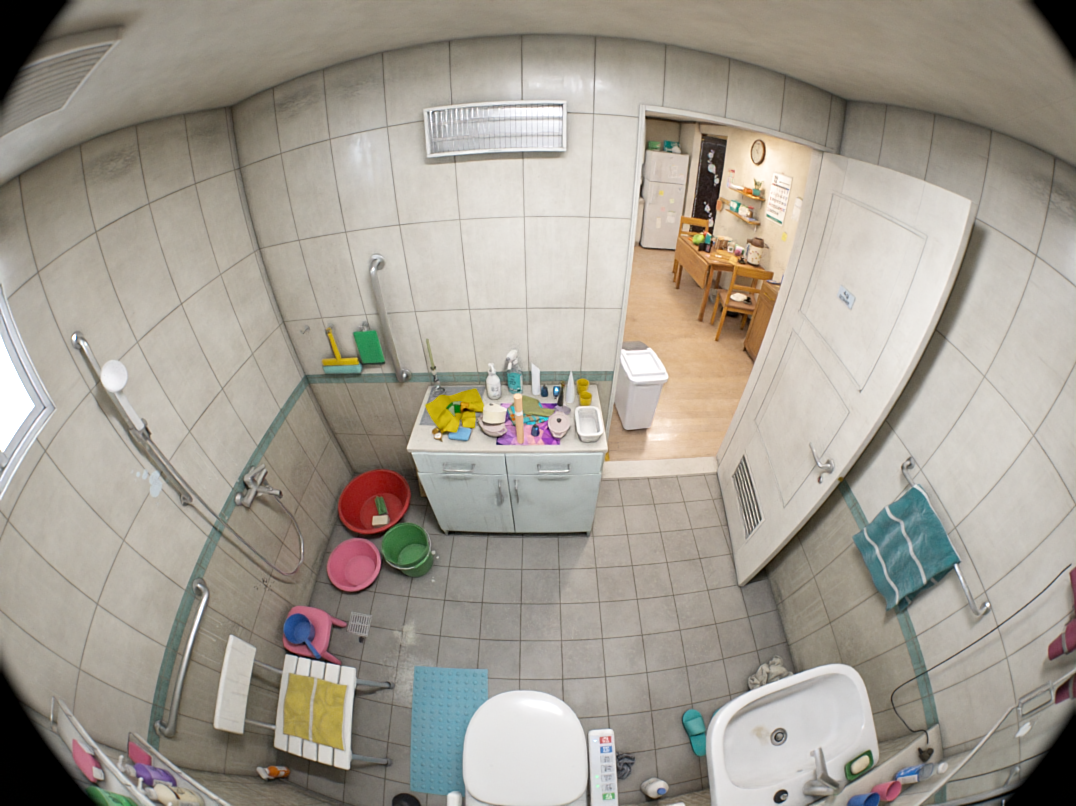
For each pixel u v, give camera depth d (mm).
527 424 1609
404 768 961
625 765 1010
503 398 1753
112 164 417
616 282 1502
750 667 1327
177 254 827
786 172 2861
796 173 2708
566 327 1638
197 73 411
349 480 2228
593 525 2058
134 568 565
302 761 852
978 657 344
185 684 576
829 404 1166
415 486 2251
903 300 757
